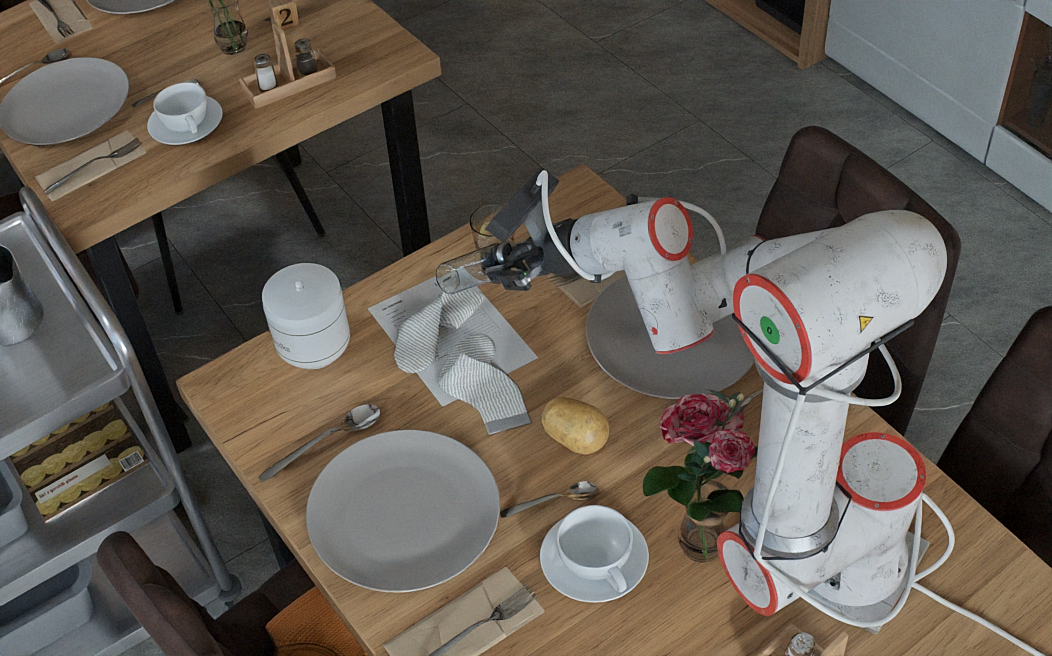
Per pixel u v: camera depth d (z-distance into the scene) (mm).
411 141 2669
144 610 1570
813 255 1222
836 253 1220
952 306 3008
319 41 2561
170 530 2477
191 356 3004
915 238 1236
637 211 1586
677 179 3338
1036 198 3186
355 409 1924
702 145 3423
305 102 2431
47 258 2084
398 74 2475
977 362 2890
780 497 1410
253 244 3245
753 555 1471
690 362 1959
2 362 1946
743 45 3712
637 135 3460
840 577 1638
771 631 1658
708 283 1616
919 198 2003
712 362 1957
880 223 1246
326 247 3226
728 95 3560
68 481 2171
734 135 3446
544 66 3677
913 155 3369
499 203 3304
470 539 1762
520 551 1760
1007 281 3053
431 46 3765
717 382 1921
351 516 1799
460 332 2029
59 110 2447
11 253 1921
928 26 3219
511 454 1870
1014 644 1619
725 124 3477
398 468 1851
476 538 1760
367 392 1957
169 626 1548
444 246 2157
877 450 1572
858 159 2064
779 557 1465
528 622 1686
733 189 3305
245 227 3288
